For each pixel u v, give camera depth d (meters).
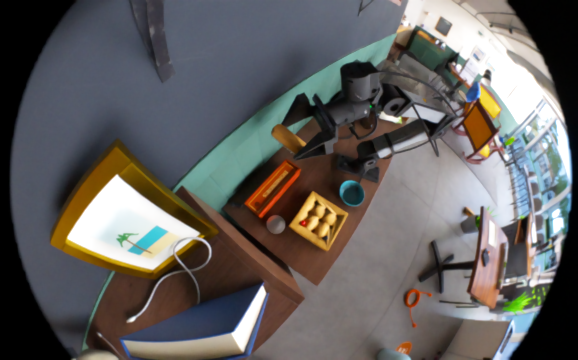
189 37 0.151
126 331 0.154
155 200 0.149
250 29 0.216
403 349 0.870
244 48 0.240
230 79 0.269
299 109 0.365
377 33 0.697
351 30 0.469
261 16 0.207
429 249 1.325
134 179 0.118
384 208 1.498
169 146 0.248
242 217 0.556
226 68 0.244
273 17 0.226
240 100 0.330
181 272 0.247
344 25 0.412
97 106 0.099
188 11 0.118
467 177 1.761
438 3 1.572
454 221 1.458
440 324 0.931
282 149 0.676
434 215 1.485
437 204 1.543
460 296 1.044
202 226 0.237
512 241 0.725
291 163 0.592
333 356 0.911
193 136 0.285
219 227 0.290
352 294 1.168
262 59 0.294
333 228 0.535
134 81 0.129
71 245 0.070
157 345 0.059
